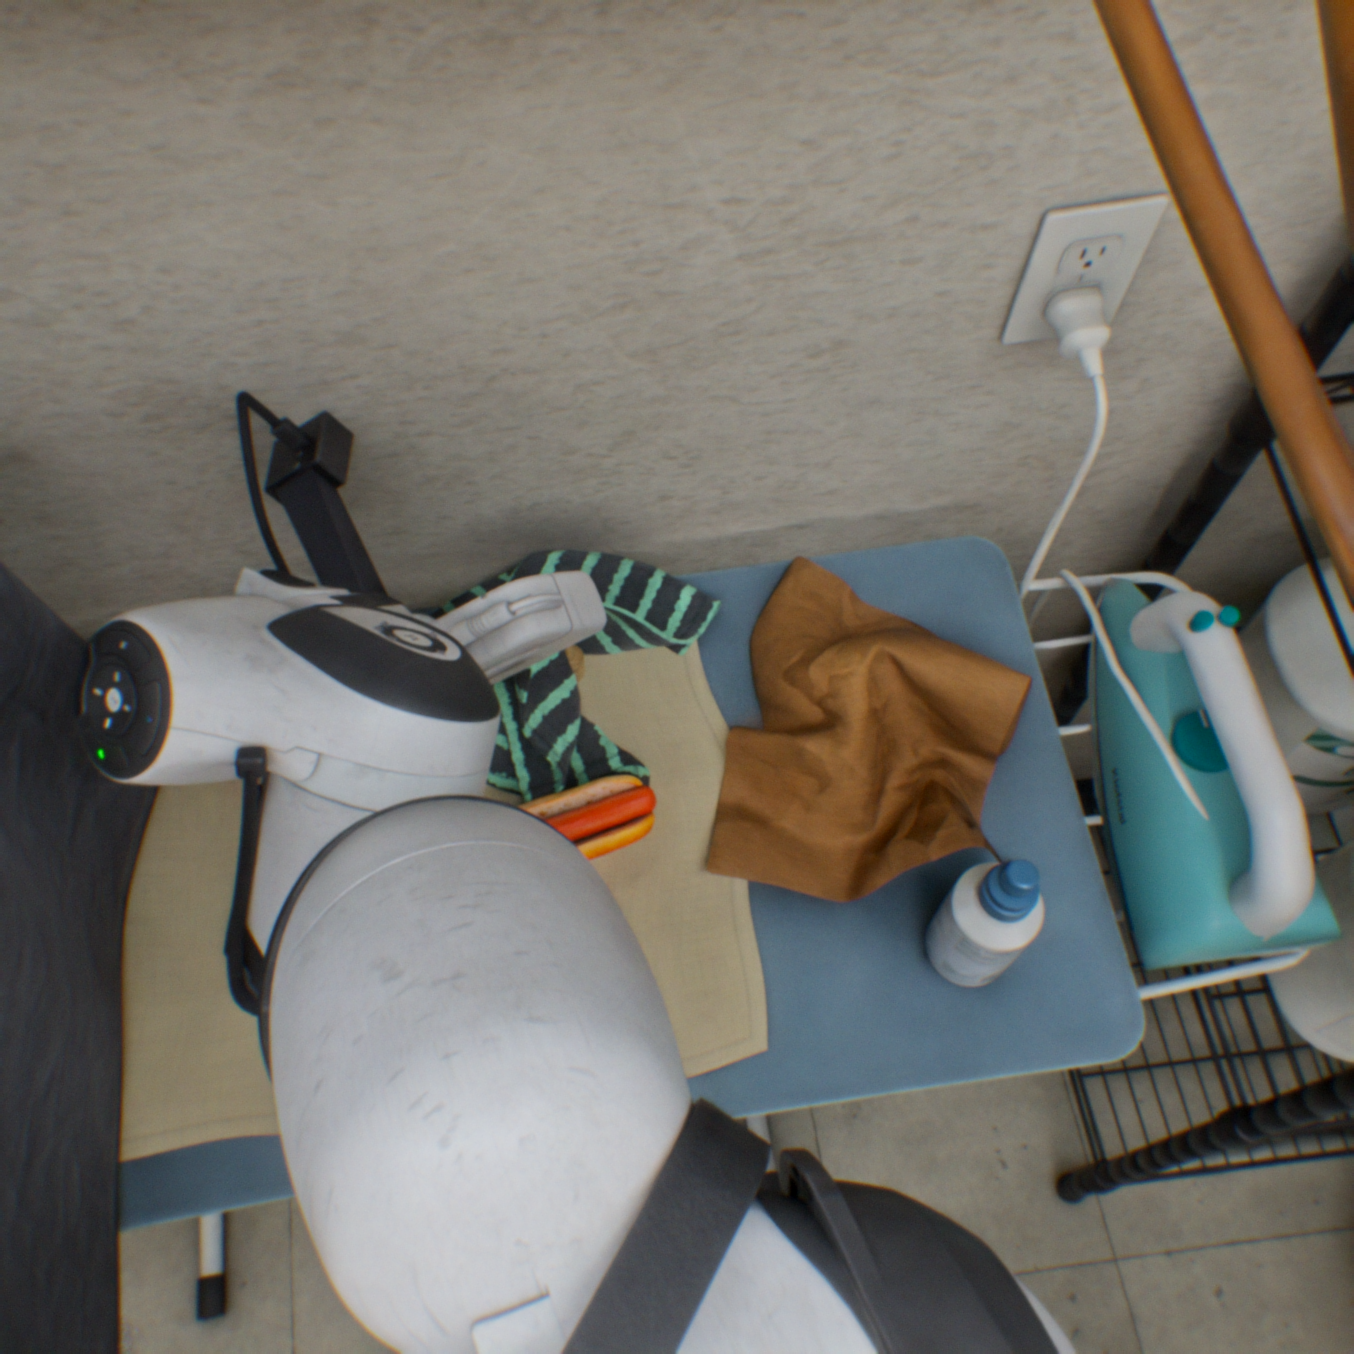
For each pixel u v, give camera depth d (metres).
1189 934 0.900
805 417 0.982
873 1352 0.326
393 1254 0.330
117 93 0.668
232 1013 0.922
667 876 0.959
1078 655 1.446
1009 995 0.930
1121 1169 1.496
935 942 0.906
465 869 0.403
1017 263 0.872
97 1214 0.832
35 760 0.814
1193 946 0.897
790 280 0.850
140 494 0.946
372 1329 0.345
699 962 0.936
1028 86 0.748
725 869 0.940
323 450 0.807
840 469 1.050
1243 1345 1.661
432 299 0.817
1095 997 0.931
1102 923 0.950
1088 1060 0.919
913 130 0.761
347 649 0.639
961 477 1.089
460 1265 0.329
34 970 0.735
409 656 0.639
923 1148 1.736
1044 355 0.963
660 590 1.035
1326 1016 1.175
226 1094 0.902
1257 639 1.198
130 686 0.633
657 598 1.034
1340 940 1.118
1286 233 0.893
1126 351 0.975
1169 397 1.036
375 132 0.706
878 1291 0.333
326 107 0.689
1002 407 1.011
